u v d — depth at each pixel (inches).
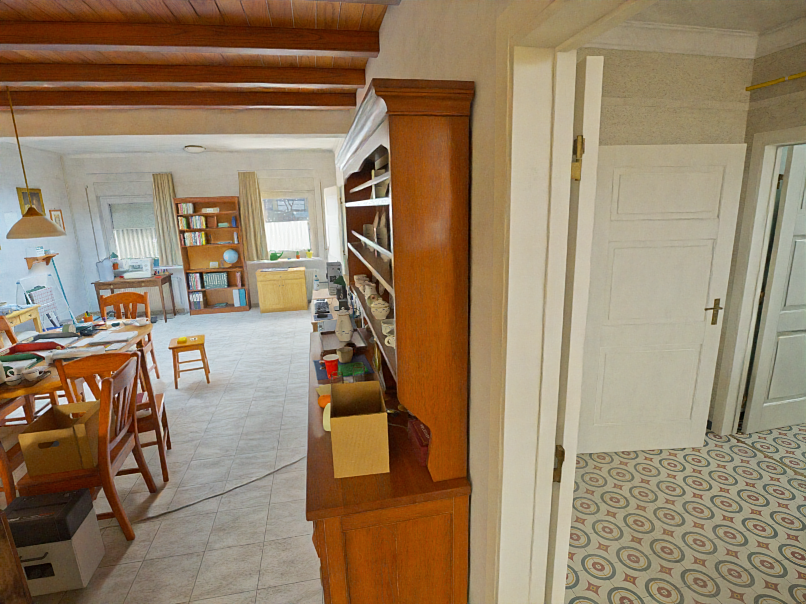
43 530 73.82
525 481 43.97
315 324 153.49
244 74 113.72
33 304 198.09
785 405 123.39
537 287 39.36
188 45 87.09
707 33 97.69
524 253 38.35
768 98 101.77
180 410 149.60
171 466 116.47
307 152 290.56
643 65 99.60
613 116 100.85
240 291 291.22
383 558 52.48
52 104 128.08
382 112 43.75
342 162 97.77
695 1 83.26
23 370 102.37
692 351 110.70
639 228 102.77
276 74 115.30
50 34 81.79
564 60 34.85
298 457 119.40
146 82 109.86
